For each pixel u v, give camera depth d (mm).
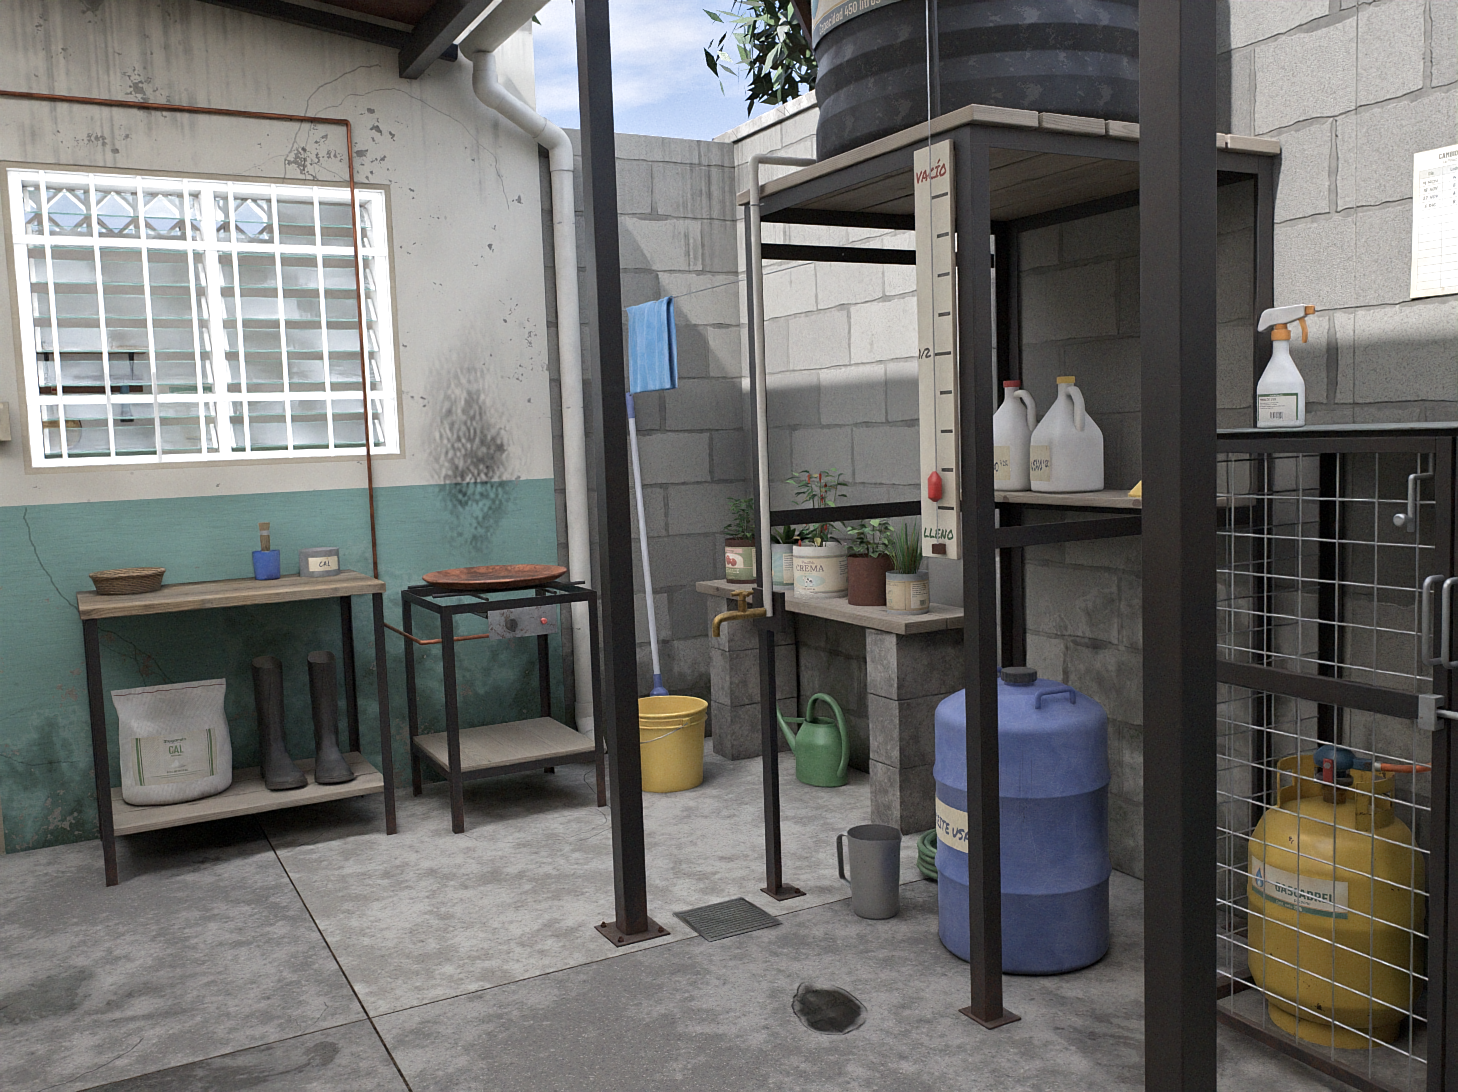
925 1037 2429
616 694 2908
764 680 3151
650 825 3808
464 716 4404
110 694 3859
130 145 3791
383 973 2812
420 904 3224
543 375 4465
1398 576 2536
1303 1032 2369
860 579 3856
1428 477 1958
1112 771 3277
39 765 3778
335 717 3963
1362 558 2604
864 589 3853
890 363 4002
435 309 4266
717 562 4857
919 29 2531
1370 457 2571
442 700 4362
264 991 2740
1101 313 3192
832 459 4340
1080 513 3310
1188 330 1394
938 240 2396
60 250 5687
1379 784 2302
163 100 3827
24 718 3751
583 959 2849
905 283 3902
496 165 4336
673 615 4780
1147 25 1397
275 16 3904
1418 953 2310
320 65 4039
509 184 4363
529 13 3788
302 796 3694
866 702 4266
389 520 4235
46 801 3793
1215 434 1425
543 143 4348
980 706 2412
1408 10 2432
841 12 2670
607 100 2806
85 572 3805
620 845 2945
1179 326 1389
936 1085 2251
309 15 3943
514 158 4365
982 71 2489
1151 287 1420
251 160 3957
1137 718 3186
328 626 4161
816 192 2780
